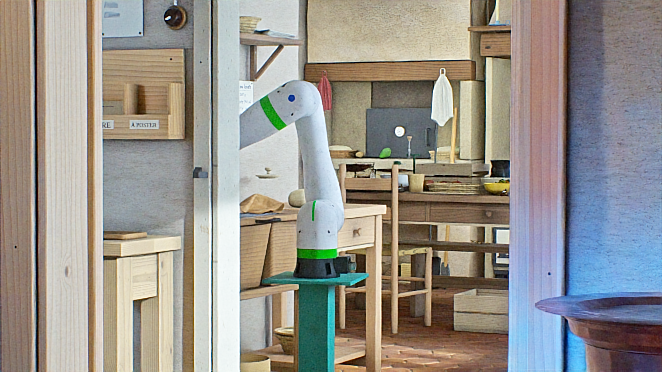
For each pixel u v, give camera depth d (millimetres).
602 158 2084
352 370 6688
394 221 7892
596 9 2078
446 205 7887
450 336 7826
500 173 8467
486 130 10122
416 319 8501
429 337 7763
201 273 4163
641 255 2063
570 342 2116
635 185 2063
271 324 6256
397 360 6982
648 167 2053
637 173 2061
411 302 8588
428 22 10294
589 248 2097
